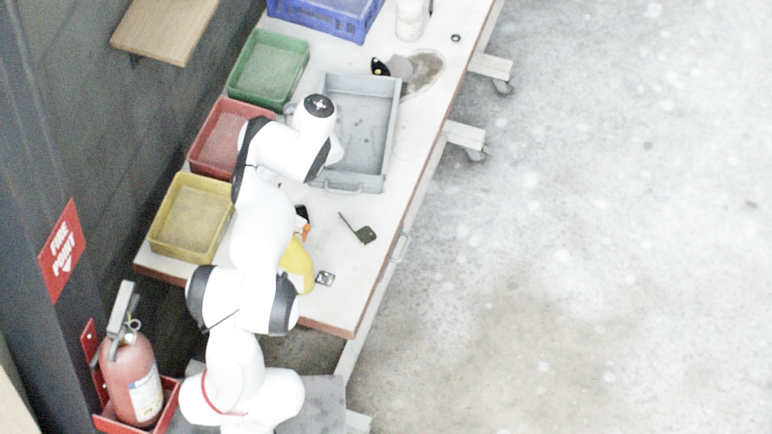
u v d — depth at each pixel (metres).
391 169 3.808
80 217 3.354
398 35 4.018
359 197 3.762
